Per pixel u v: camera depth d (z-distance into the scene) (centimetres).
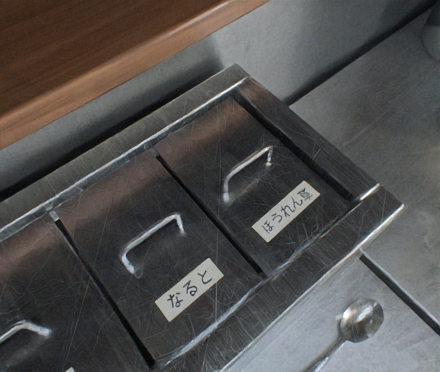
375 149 58.0
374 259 49.6
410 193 54.3
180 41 35.6
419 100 62.7
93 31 34.0
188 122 41.2
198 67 42.9
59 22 34.6
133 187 36.8
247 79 42.8
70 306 31.4
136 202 36.0
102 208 35.7
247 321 30.0
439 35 64.4
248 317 30.2
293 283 31.5
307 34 53.4
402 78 65.1
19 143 34.2
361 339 44.2
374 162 56.9
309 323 45.7
